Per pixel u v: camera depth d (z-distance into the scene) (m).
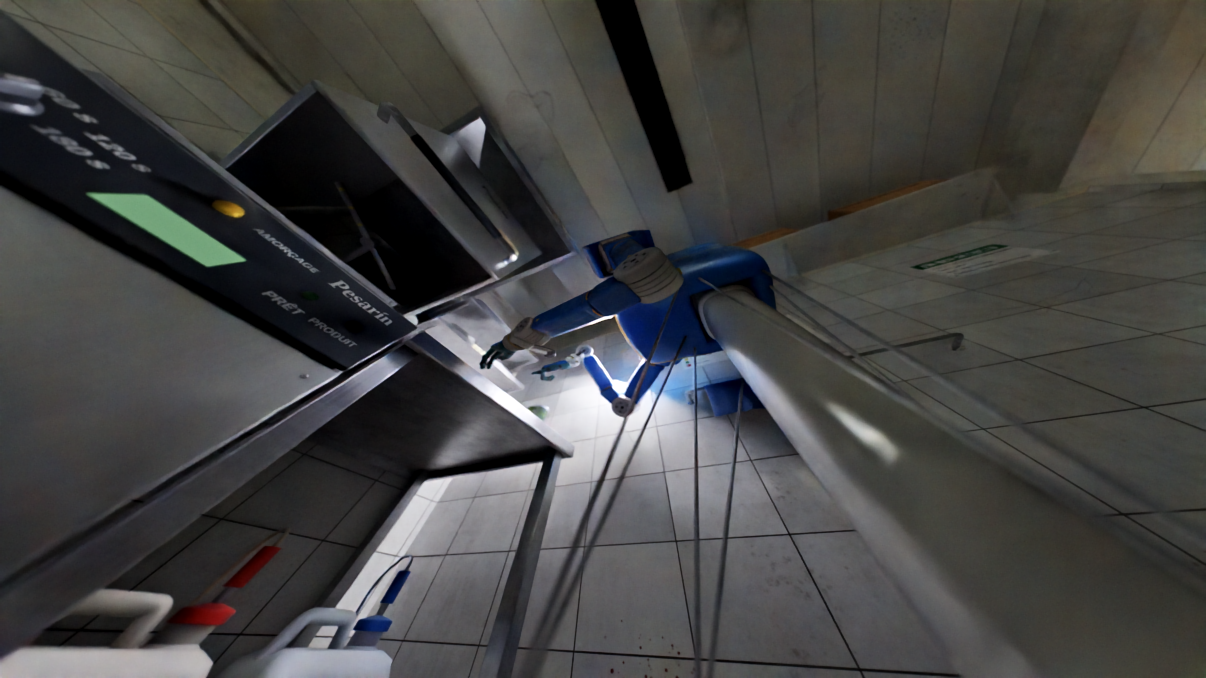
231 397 0.285
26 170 0.238
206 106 0.962
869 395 0.246
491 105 1.341
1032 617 0.125
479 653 0.590
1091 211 1.076
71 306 0.230
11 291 0.212
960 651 0.151
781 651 0.441
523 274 1.586
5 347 0.201
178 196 0.314
